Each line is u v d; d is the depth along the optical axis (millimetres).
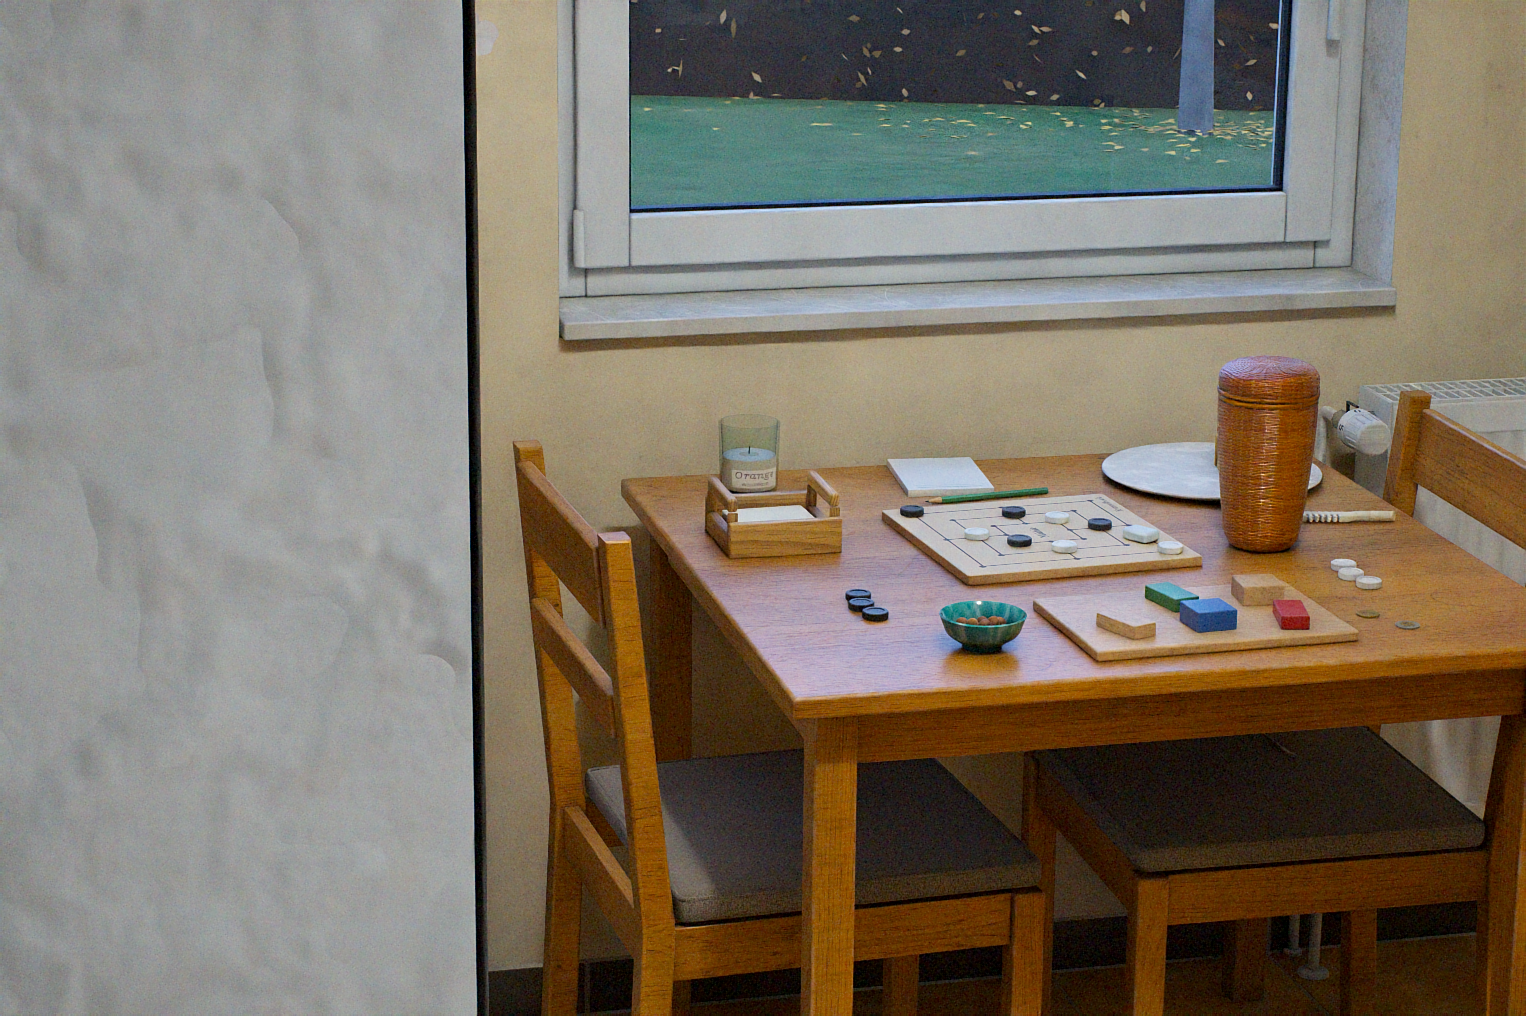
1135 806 3690
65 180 122
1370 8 4280
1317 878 3632
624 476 4083
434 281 127
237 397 126
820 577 3594
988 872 3515
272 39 123
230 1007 132
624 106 4062
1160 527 3804
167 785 129
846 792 3265
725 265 4169
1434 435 3898
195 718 129
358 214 125
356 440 128
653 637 4002
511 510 4060
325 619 129
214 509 127
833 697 3204
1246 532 3690
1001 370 4166
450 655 131
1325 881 3635
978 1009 4284
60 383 124
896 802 3707
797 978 4312
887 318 4086
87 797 129
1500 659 3369
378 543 129
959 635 3322
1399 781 3769
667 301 4118
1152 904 3584
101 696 128
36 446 125
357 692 130
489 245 3966
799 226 4156
